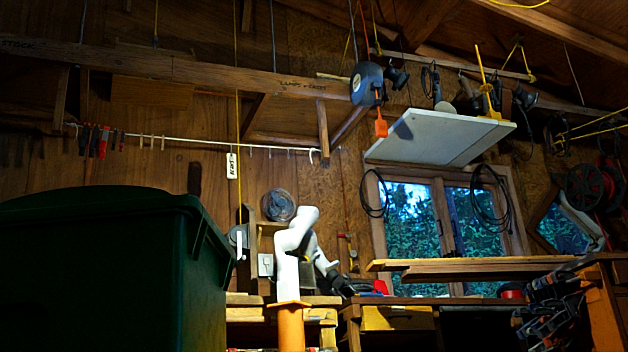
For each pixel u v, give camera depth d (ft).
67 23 11.297
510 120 12.318
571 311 7.599
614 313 7.250
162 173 10.631
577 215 14.183
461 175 13.166
